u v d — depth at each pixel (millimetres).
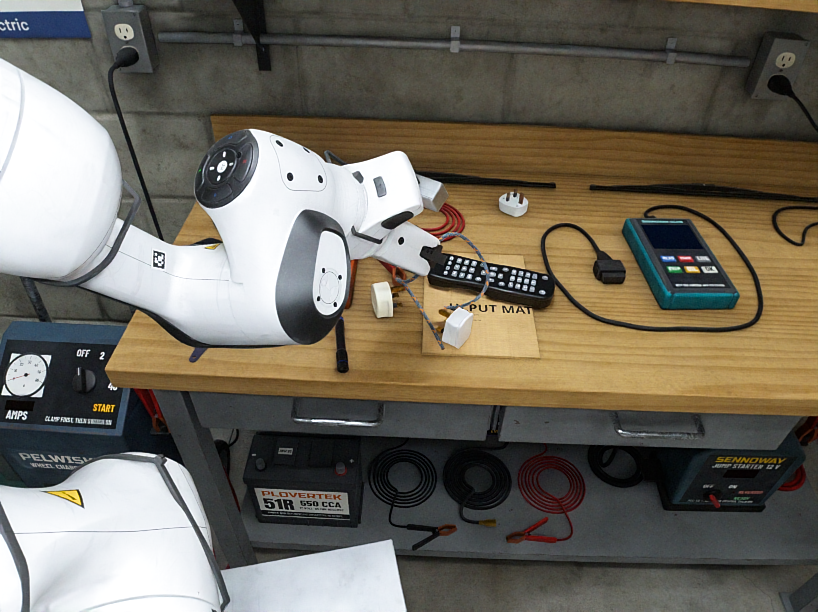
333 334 869
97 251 347
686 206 1155
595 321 904
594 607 1450
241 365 819
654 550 1336
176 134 1228
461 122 1173
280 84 1150
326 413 912
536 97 1150
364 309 910
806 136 1177
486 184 1183
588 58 1094
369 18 1062
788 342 880
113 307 1576
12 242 292
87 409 1143
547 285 914
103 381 1162
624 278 960
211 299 497
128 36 1045
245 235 462
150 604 328
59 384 1159
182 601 340
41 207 291
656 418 894
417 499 1415
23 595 257
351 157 1225
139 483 378
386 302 871
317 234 480
